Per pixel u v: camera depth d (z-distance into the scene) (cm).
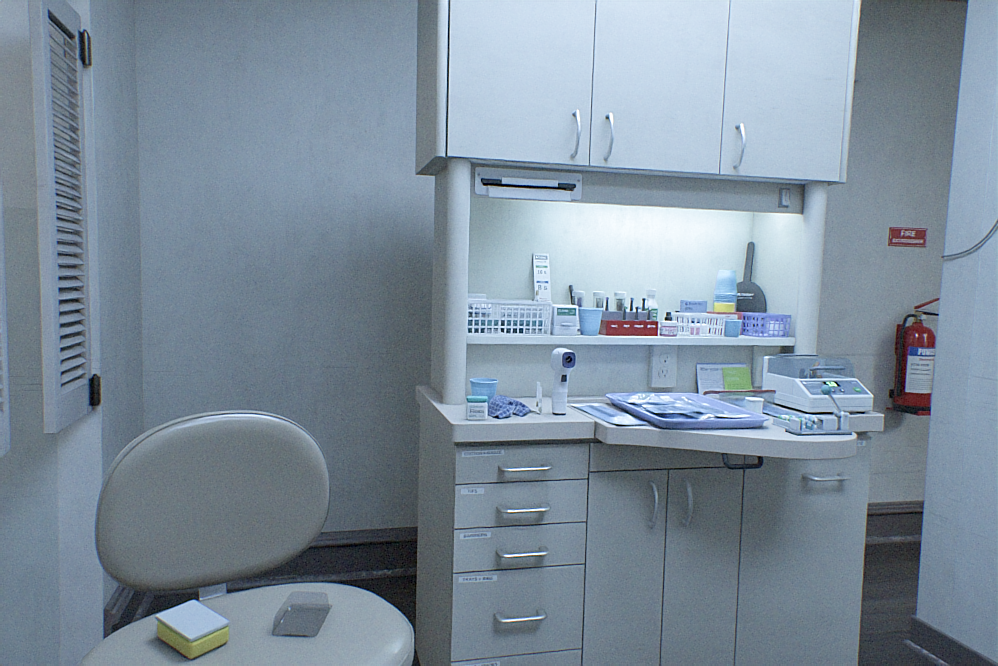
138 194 257.4
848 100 191.6
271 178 268.7
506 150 170.9
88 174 206.2
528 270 206.5
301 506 133.8
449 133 167.3
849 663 185.8
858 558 183.6
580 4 172.0
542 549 160.8
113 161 225.1
